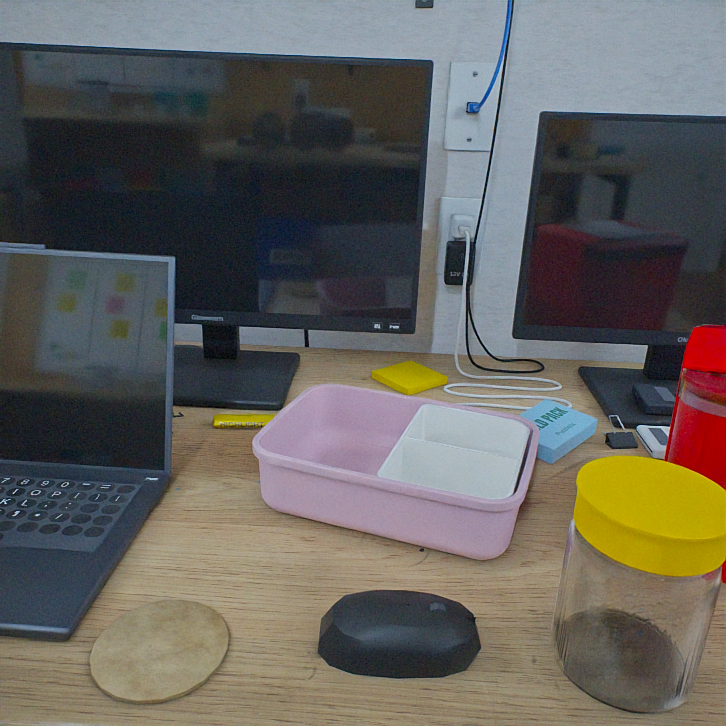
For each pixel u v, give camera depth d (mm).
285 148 818
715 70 930
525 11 913
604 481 461
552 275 861
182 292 891
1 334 687
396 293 879
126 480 679
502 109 958
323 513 626
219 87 797
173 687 460
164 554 595
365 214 843
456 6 914
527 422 699
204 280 883
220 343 976
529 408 891
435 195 1005
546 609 548
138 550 599
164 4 929
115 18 938
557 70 937
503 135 971
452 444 738
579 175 815
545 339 894
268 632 515
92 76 799
